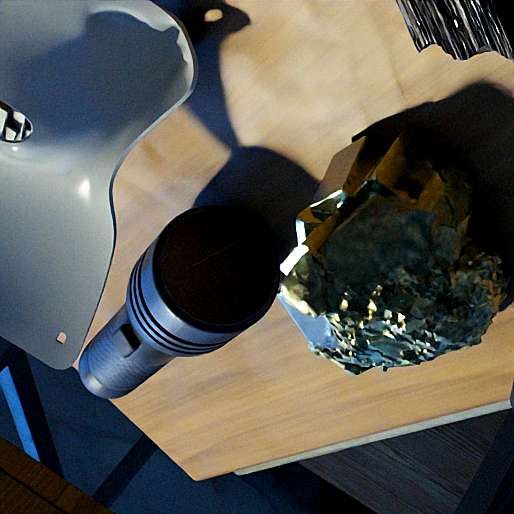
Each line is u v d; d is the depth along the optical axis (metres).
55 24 0.277
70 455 1.843
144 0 0.277
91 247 0.323
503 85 0.243
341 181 0.268
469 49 0.182
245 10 0.277
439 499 1.258
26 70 0.281
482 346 0.318
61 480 0.875
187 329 0.321
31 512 0.854
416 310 0.261
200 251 0.330
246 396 0.440
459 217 0.265
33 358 1.870
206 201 0.353
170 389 0.482
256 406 0.441
